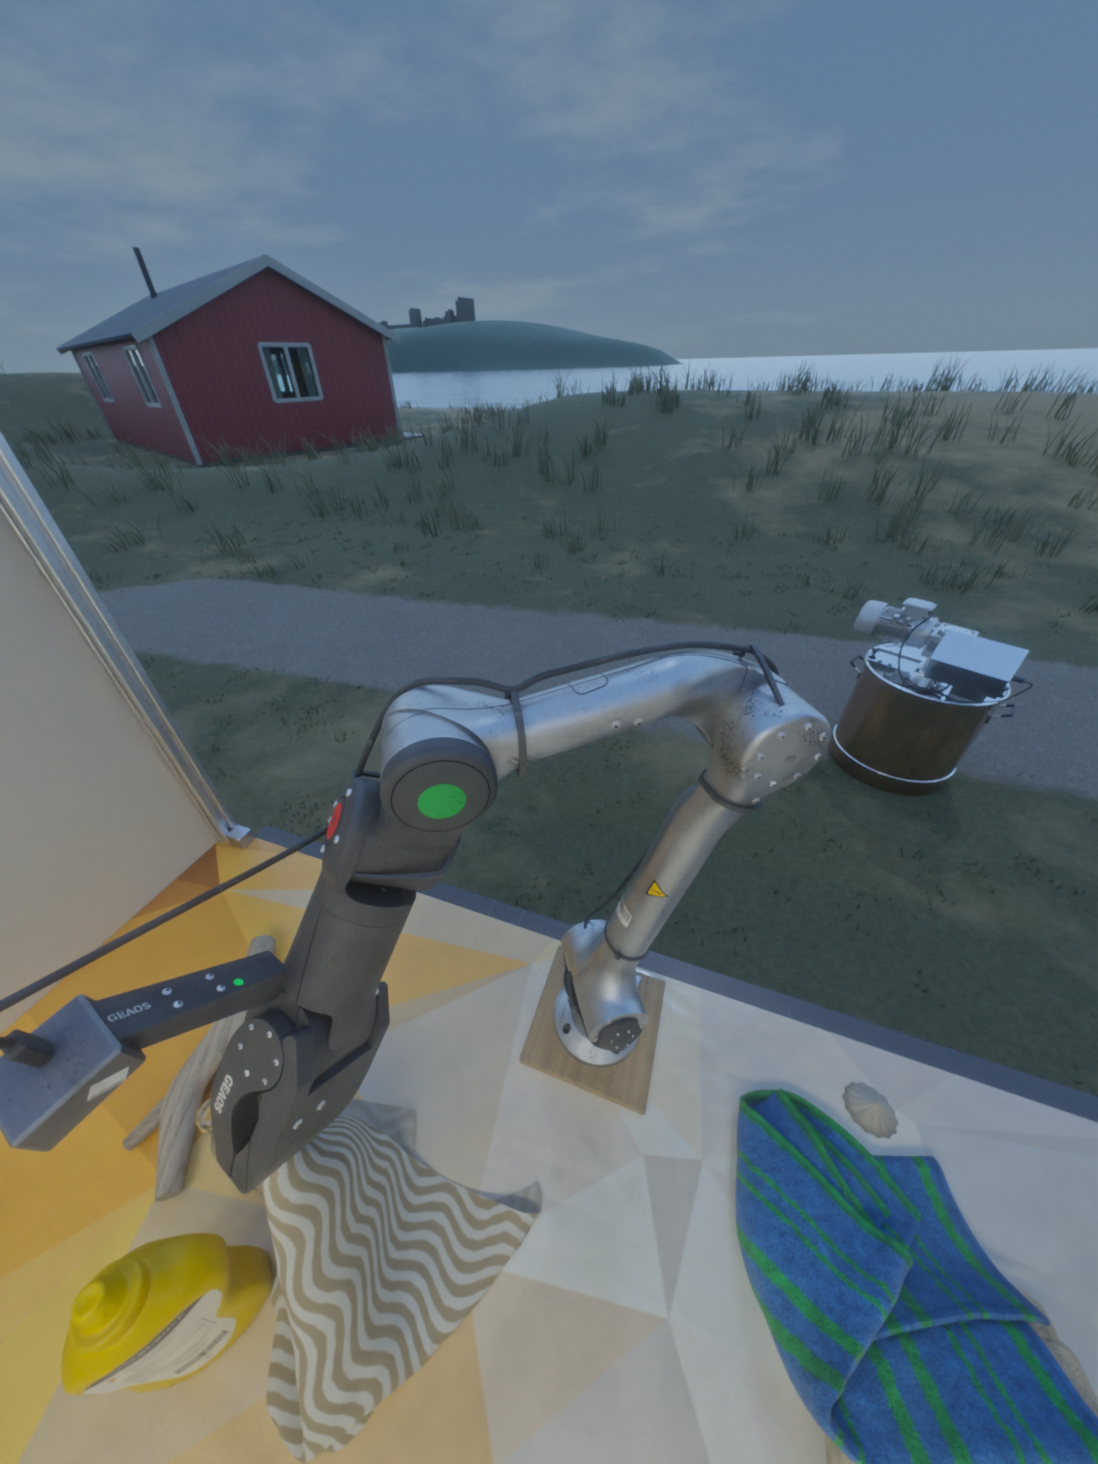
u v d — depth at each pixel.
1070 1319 0.411
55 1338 0.414
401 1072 0.565
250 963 0.301
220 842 0.846
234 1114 0.306
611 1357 0.400
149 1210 0.476
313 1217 0.357
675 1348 0.403
